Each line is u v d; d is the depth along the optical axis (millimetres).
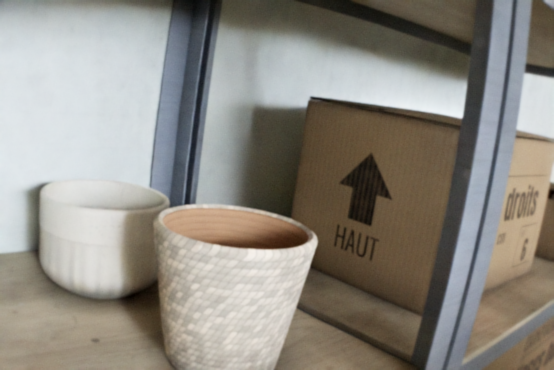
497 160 461
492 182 464
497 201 481
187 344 429
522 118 1594
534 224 820
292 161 950
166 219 464
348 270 711
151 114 744
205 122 809
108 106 696
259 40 839
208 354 426
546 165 801
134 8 684
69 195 617
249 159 883
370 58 1027
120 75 696
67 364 421
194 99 740
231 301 407
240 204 893
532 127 1670
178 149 770
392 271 661
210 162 833
